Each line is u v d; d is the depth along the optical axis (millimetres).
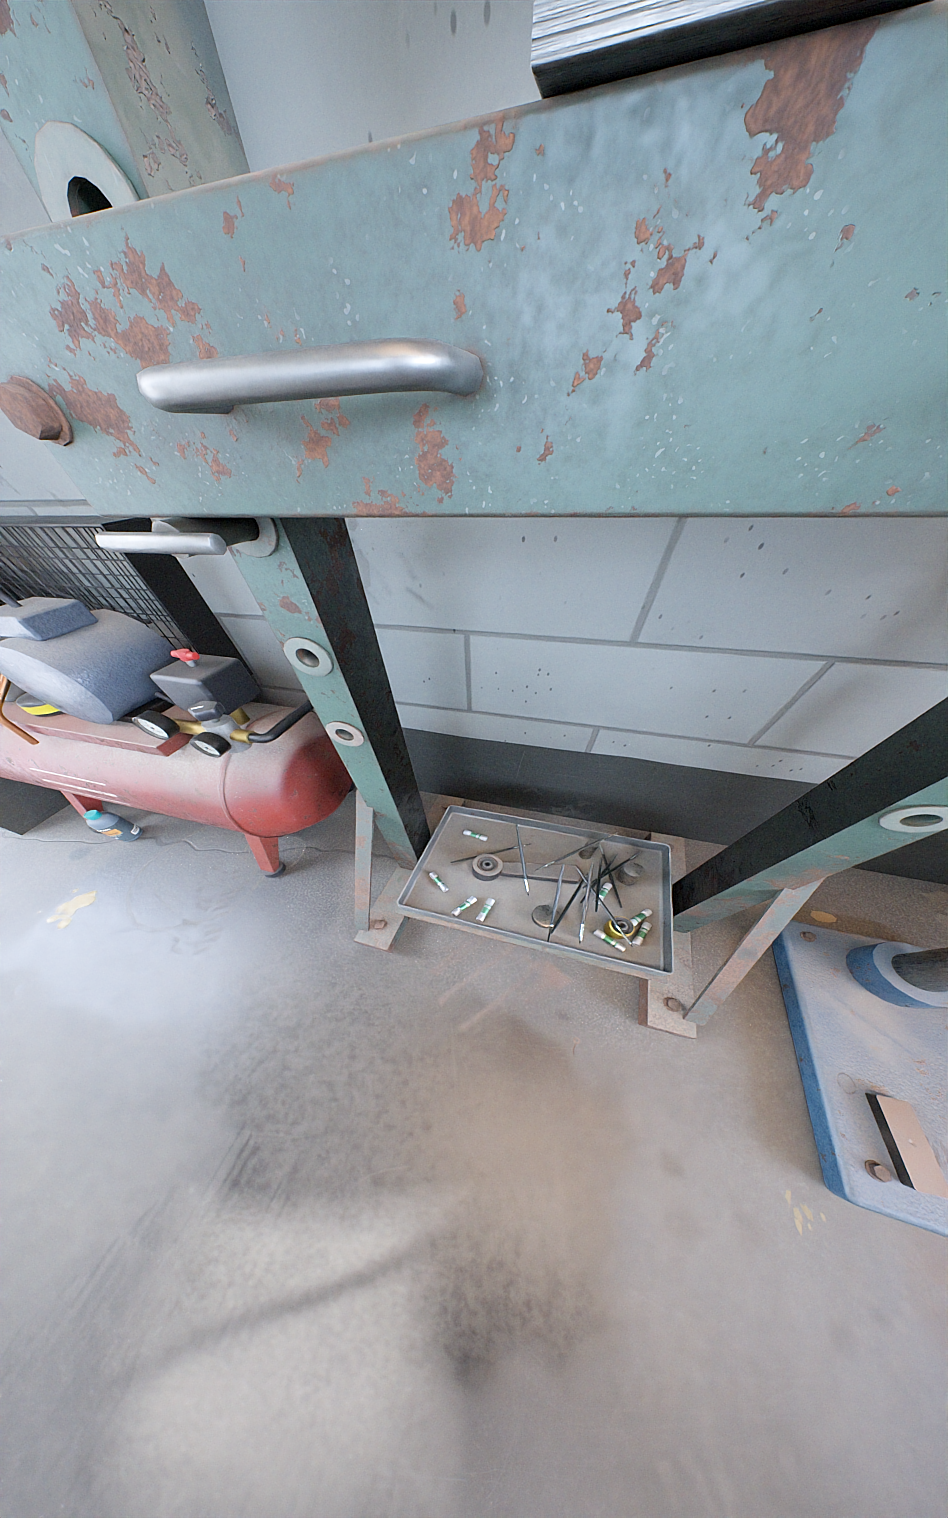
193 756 616
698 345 116
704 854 904
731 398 123
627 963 576
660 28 79
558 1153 539
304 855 947
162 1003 706
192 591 589
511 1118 569
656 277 108
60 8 120
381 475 168
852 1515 354
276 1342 435
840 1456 375
